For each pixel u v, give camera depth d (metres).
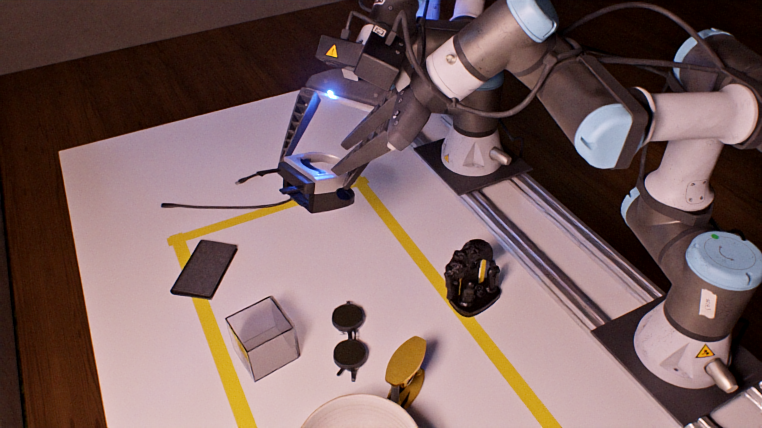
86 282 1.057
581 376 0.902
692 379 0.830
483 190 1.240
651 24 3.531
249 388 0.892
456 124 1.188
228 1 3.500
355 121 1.445
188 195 1.238
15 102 2.928
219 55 3.286
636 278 1.017
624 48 3.299
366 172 1.291
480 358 0.928
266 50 3.326
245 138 1.394
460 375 0.905
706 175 0.787
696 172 0.781
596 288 1.034
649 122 0.589
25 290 1.999
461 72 0.653
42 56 3.187
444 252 1.104
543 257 1.049
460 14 0.965
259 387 0.893
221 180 1.275
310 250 1.112
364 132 0.808
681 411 0.817
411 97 0.696
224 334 0.968
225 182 1.269
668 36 3.407
